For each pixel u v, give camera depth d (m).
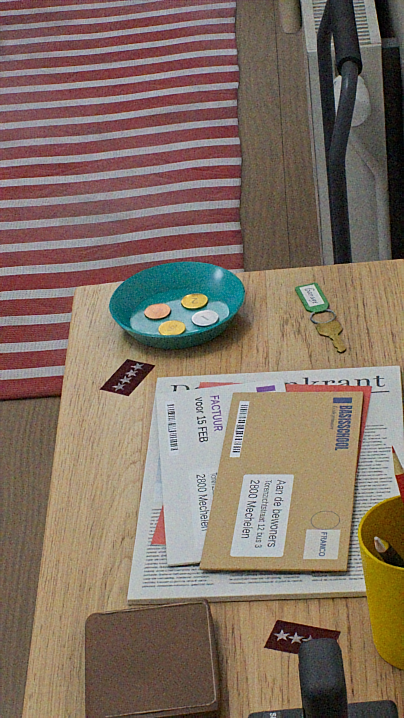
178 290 1.650
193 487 1.403
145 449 1.466
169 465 1.429
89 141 3.720
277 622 1.282
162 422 1.477
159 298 1.642
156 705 1.203
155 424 1.483
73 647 1.283
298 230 3.348
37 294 3.250
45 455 2.858
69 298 3.227
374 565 1.182
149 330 1.601
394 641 1.216
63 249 3.371
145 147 3.672
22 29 4.221
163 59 4.007
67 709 1.233
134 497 1.416
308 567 1.309
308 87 2.673
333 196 1.732
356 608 1.286
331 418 1.454
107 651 1.251
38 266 3.330
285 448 1.428
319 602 1.295
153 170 3.588
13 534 2.705
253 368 1.544
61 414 1.518
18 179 3.616
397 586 1.179
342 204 1.734
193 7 4.218
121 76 3.959
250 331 1.591
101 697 1.215
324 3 2.499
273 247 3.307
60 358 3.069
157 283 1.650
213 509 1.374
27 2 4.350
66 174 3.612
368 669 1.235
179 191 3.503
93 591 1.330
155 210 3.455
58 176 3.609
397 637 1.212
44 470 2.827
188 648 1.245
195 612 1.274
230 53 3.989
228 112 3.755
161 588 1.316
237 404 1.483
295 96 3.801
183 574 1.326
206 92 3.842
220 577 1.319
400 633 1.207
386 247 2.495
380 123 2.435
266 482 1.395
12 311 3.211
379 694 1.214
